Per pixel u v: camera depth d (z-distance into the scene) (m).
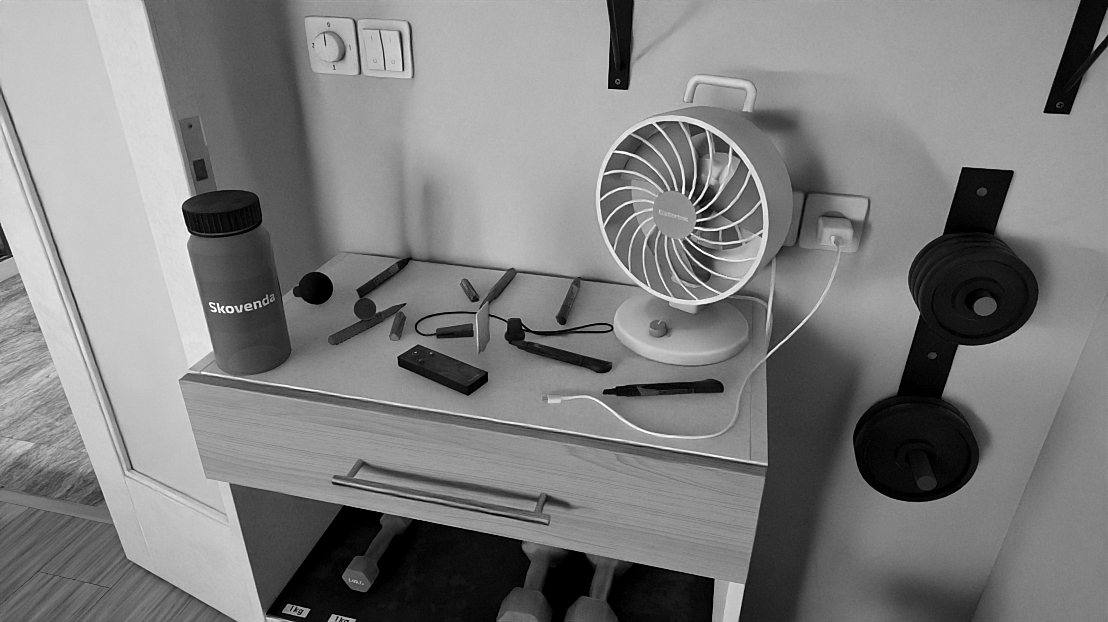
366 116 1.111
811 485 1.222
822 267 1.045
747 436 0.790
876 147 0.953
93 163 1.099
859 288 1.046
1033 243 0.961
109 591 1.599
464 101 1.062
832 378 1.122
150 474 1.464
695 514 0.778
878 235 1.005
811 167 0.985
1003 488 1.137
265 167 1.198
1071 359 1.019
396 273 1.148
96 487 1.889
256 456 0.908
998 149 0.920
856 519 1.232
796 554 1.298
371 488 0.823
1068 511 0.994
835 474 1.201
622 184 0.969
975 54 0.878
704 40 0.944
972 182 0.939
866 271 1.032
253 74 1.125
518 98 1.040
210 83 1.151
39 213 1.221
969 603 1.254
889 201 0.980
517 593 1.055
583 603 1.041
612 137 1.032
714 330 0.937
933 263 0.919
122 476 1.491
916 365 1.072
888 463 1.090
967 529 1.187
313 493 0.914
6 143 1.166
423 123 1.093
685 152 0.895
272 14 1.073
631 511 0.798
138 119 0.975
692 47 0.952
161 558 1.574
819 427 1.167
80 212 1.175
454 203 1.143
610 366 0.897
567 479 0.800
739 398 0.848
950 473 1.073
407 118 1.096
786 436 1.190
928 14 0.871
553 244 1.133
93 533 1.748
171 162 0.963
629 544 0.822
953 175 0.946
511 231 1.141
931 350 1.056
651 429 0.799
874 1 0.878
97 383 1.380
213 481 1.348
